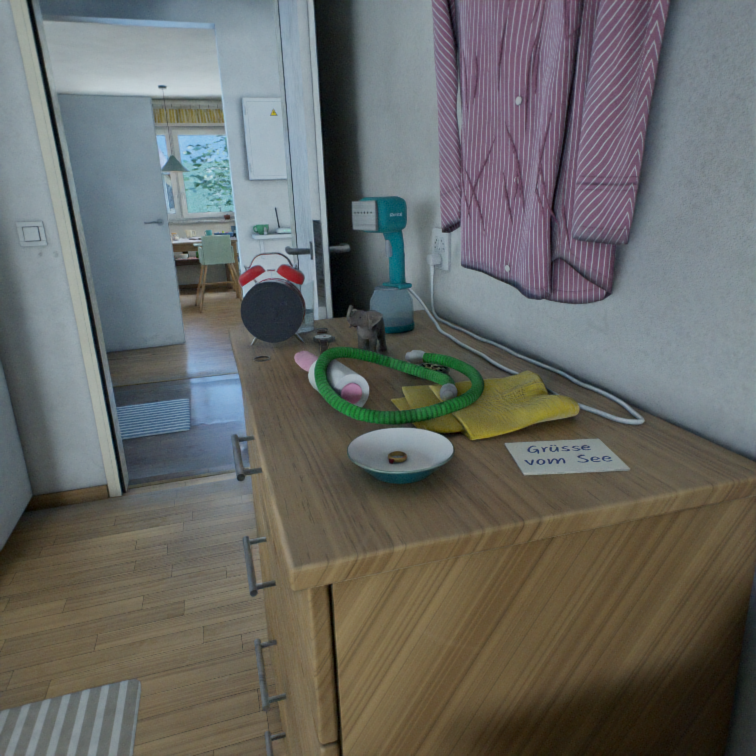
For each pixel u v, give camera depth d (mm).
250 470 841
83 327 2277
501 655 539
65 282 2227
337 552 461
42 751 1346
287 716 1004
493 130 791
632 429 672
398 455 609
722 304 619
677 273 672
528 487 550
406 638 503
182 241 7220
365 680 503
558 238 686
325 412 763
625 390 779
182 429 3195
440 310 1366
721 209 608
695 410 670
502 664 543
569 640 559
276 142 3676
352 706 507
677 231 665
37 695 1505
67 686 1527
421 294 1475
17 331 2229
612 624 569
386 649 500
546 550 520
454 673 529
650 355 728
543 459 601
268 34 3594
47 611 1811
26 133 2066
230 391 3823
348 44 1842
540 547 517
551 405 689
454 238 1244
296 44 1524
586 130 602
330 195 2337
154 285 4949
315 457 631
